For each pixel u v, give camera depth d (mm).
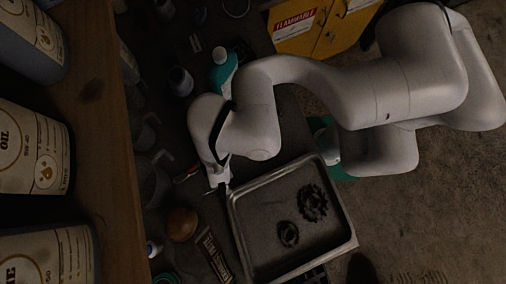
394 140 503
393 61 318
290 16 1122
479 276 1265
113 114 356
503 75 1640
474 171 1446
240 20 908
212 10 936
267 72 394
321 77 347
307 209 654
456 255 1307
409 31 319
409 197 1425
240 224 661
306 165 702
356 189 1463
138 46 904
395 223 1384
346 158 615
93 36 411
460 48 361
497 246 1304
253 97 362
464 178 1437
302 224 649
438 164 1476
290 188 684
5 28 288
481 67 348
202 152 390
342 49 1764
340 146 649
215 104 360
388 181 1464
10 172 235
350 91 317
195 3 955
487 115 337
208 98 365
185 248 655
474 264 1286
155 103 815
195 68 851
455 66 292
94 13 429
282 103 779
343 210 621
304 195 667
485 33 1762
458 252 1311
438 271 1289
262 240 643
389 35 341
